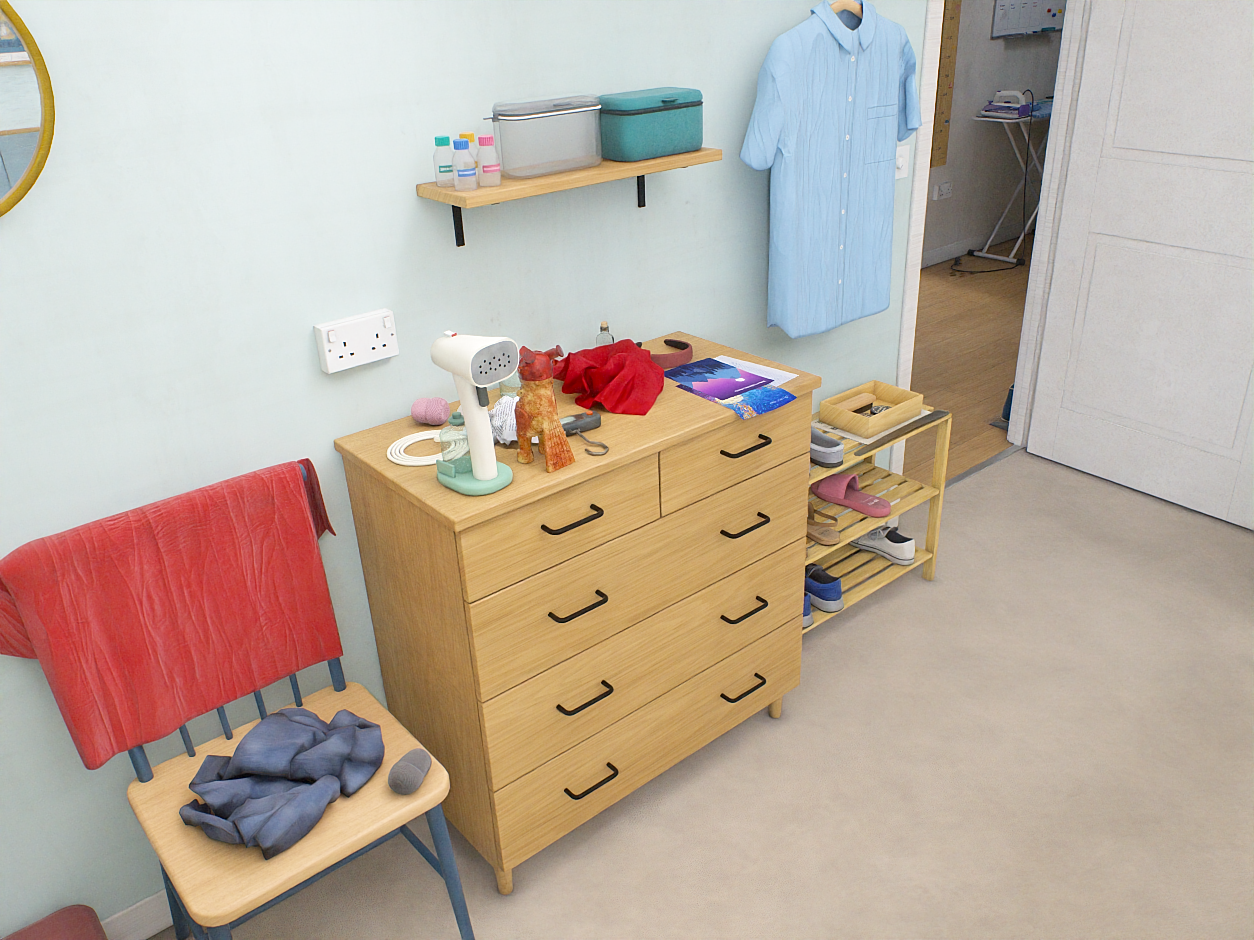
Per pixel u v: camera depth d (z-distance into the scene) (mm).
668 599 2064
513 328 2149
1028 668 2699
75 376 1627
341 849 1638
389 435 1951
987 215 6532
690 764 2422
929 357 4836
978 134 6186
